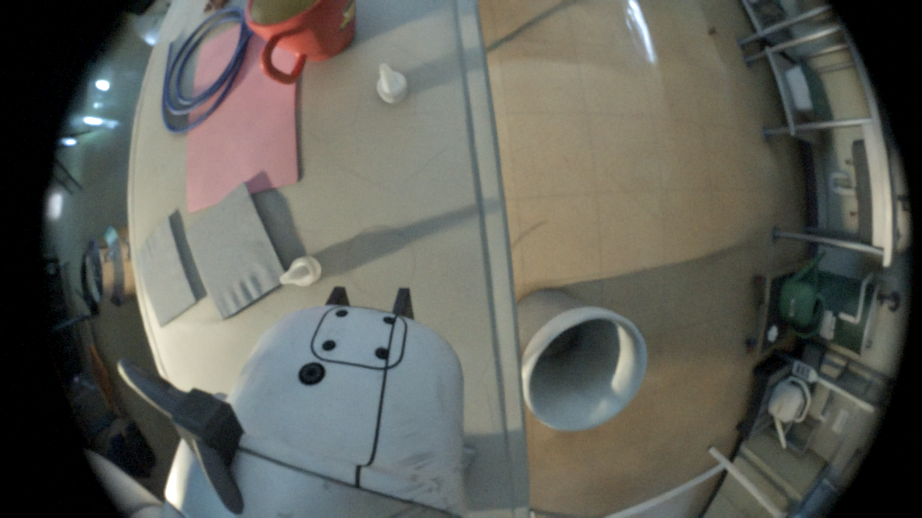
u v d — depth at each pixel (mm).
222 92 264
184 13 224
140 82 769
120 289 621
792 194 1171
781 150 1128
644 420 1246
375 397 64
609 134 1051
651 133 1062
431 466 57
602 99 1030
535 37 978
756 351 1150
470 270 328
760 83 1065
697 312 1188
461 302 332
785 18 727
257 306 314
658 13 984
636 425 1245
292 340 73
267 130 286
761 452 1086
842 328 691
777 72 826
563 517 1311
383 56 288
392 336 80
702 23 999
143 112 249
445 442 66
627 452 1269
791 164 1147
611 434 1238
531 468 1228
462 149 310
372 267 319
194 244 289
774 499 736
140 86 776
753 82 1061
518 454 367
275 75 210
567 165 1055
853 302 628
